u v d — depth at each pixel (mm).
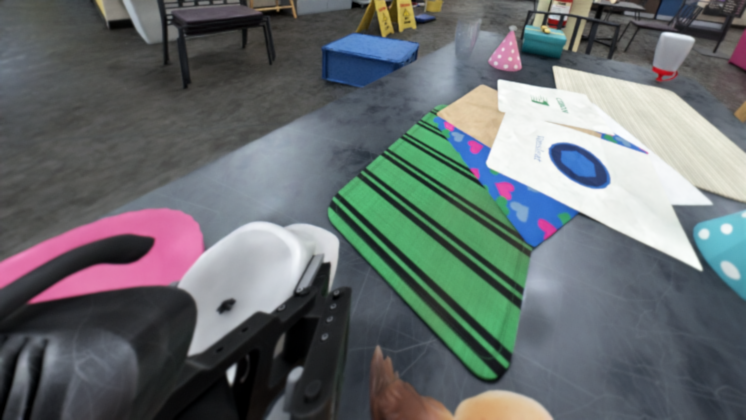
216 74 1570
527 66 729
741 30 4994
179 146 986
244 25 1597
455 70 659
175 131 1063
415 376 165
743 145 439
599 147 394
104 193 780
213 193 276
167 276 191
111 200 761
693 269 240
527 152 371
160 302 50
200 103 1267
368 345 176
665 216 292
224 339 91
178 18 1403
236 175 301
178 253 204
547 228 265
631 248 255
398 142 374
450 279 215
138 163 896
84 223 694
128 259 65
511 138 399
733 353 187
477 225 263
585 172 345
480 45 893
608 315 202
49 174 828
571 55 864
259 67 1712
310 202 275
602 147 395
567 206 293
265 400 89
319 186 295
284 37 2365
